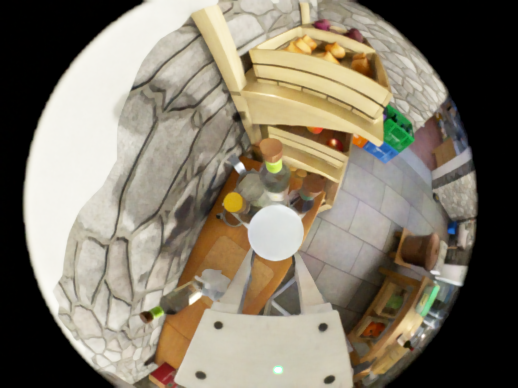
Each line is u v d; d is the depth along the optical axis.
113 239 0.188
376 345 0.375
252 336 0.059
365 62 0.144
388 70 0.366
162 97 0.168
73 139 0.060
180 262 0.476
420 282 0.361
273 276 0.434
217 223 0.507
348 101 0.189
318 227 1.333
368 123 0.196
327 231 1.305
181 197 0.352
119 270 0.212
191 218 0.437
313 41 0.205
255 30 0.188
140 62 0.085
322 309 0.081
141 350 0.307
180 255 0.459
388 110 0.763
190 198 0.390
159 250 0.342
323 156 0.445
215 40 0.132
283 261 0.436
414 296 0.348
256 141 0.513
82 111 0.053
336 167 0.459
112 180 0.157
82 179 0.099
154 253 0.325
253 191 0.497
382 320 0.672
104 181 0.142
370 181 1.259
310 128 0.462
